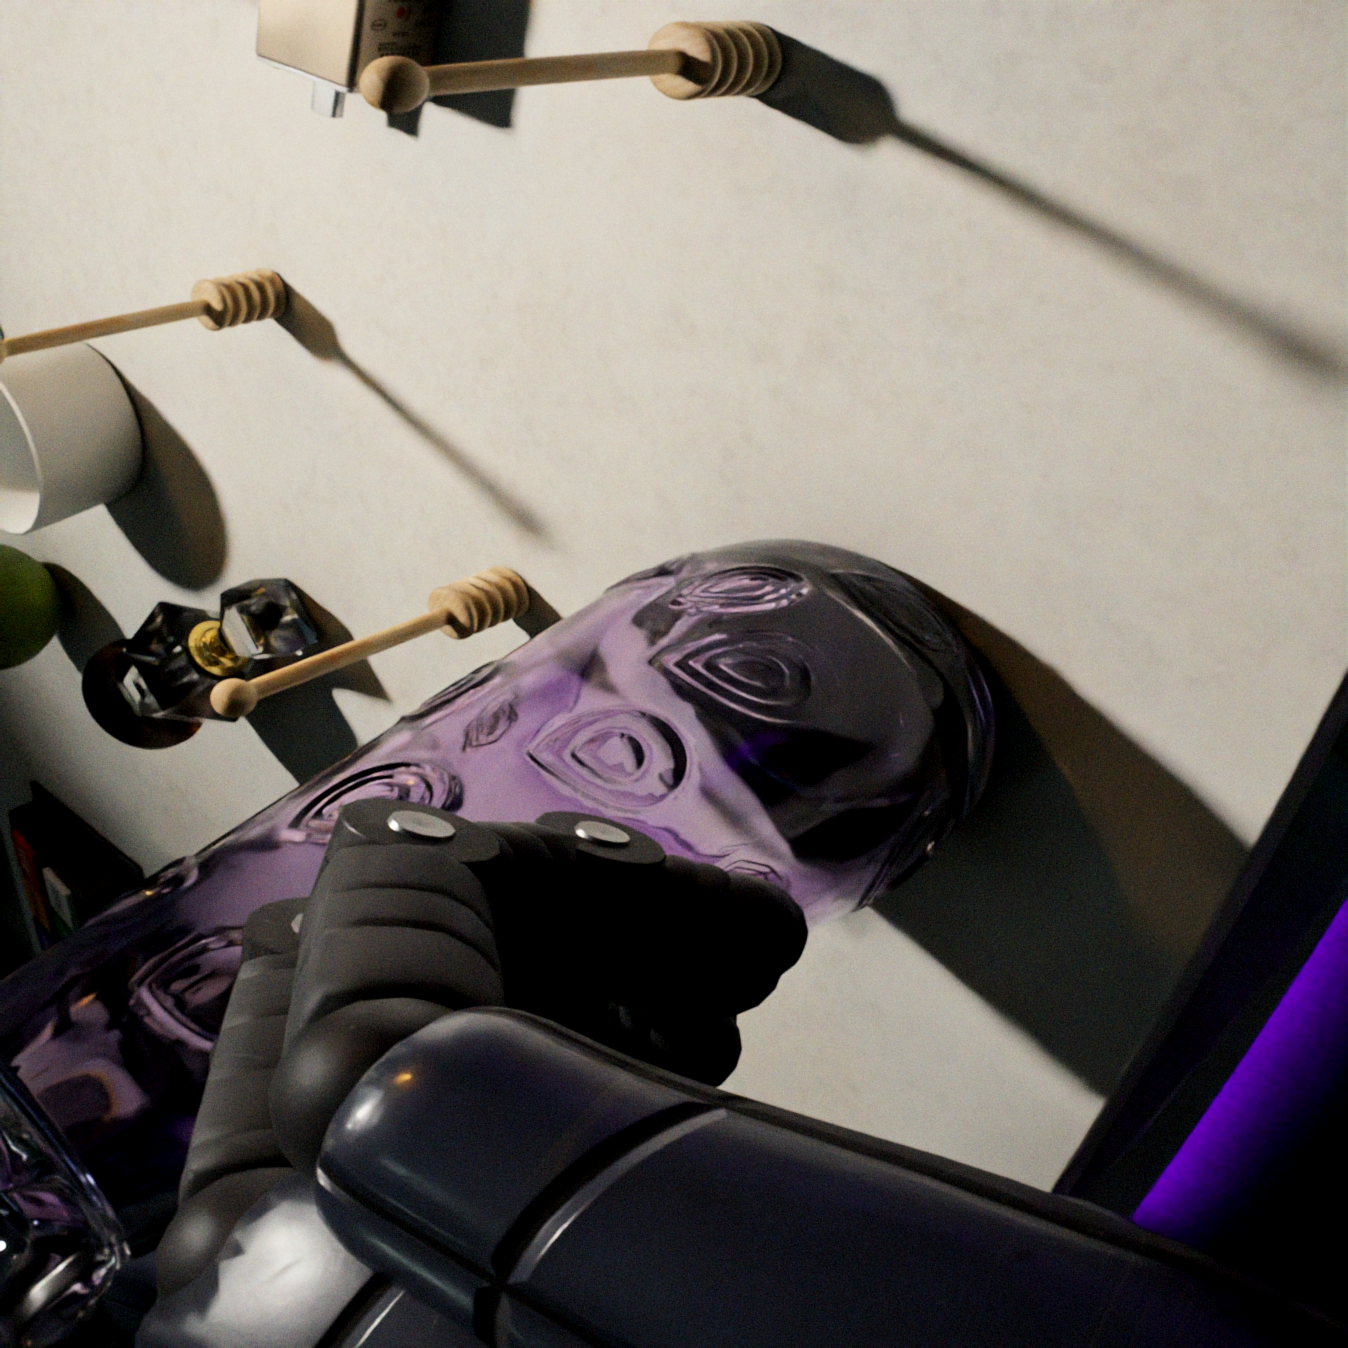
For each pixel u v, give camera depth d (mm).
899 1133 468
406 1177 76
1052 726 359
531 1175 74
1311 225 265
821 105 321
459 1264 74
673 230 364
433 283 429
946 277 322
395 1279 78
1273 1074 1395
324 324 471
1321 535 292
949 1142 454
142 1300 387
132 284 536
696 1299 69
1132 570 325
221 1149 99
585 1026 161
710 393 381
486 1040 82
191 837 722
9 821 907
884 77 308
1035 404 322
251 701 399
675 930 133
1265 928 885
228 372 519
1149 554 321
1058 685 352
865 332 342
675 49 307
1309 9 245
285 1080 85
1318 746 323
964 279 319
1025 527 338
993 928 401
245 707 398
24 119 538
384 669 538
